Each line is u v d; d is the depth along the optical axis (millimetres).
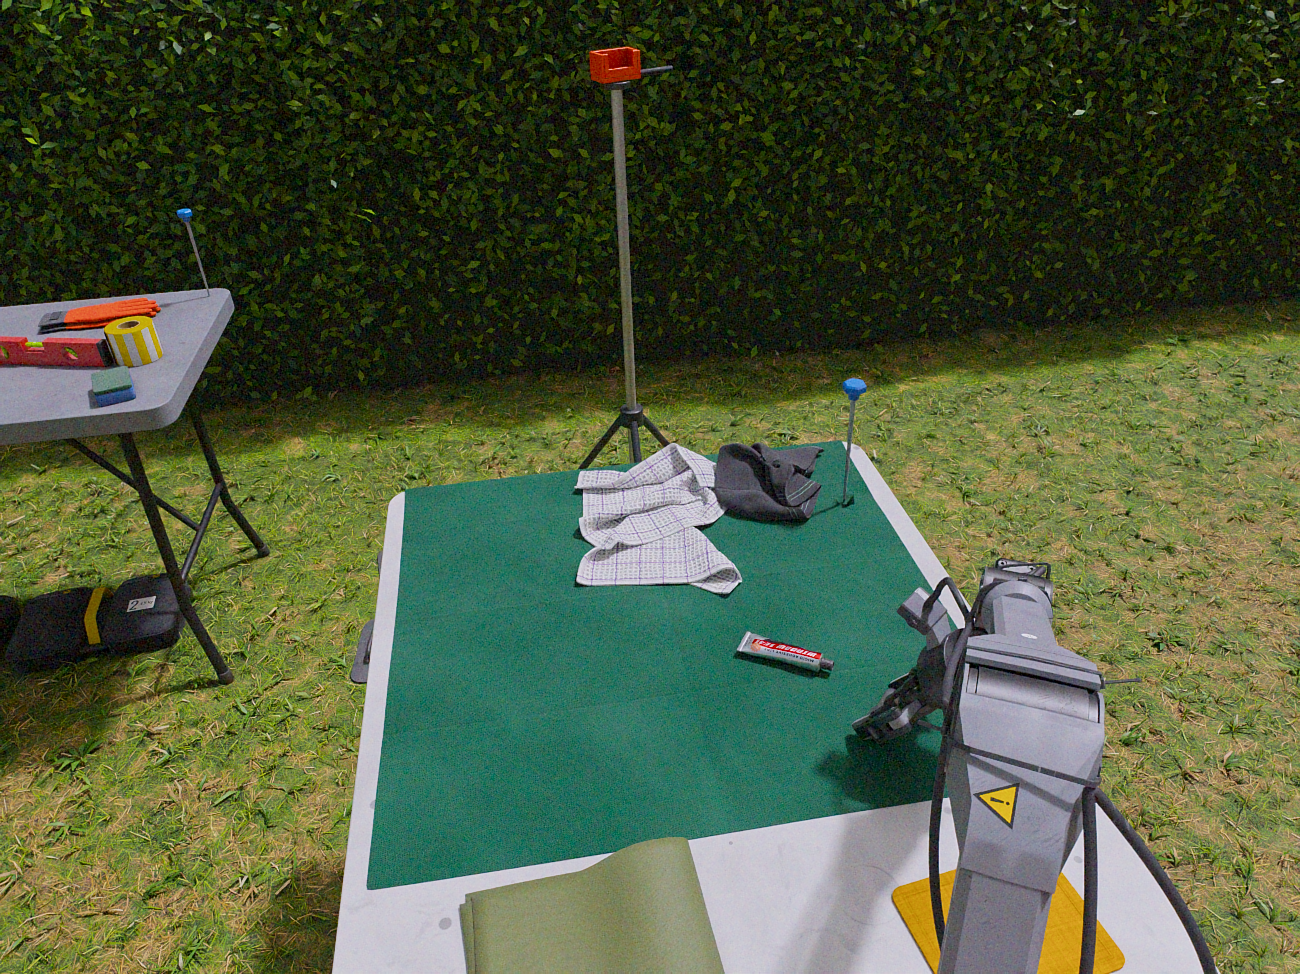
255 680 2190
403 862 927
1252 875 1694
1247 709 2001
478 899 885
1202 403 3086
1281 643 2178
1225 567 2412
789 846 928
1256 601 2301
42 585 2514
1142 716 2011
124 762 1999
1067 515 2621
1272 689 2062
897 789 979
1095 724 552
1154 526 2566
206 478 2935
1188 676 2102
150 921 1692
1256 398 3131
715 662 1142
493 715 1083
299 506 2787
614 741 1045
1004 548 2508
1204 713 2012
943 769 640
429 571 1309
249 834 1839
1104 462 2839
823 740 1036
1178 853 1736
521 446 3032
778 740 1038
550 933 854
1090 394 3192
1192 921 517
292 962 1619
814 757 1017
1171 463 2822
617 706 1087
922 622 925
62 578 2537
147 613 2300
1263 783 1858
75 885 1743
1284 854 1715
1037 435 2970
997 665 605
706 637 1179
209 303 2164
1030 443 2943
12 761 2012
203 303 2165
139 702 2144
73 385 1834
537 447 3023
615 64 1762
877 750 1022
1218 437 2935
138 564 2569
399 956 848
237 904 1714
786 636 1176
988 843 531
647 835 943
